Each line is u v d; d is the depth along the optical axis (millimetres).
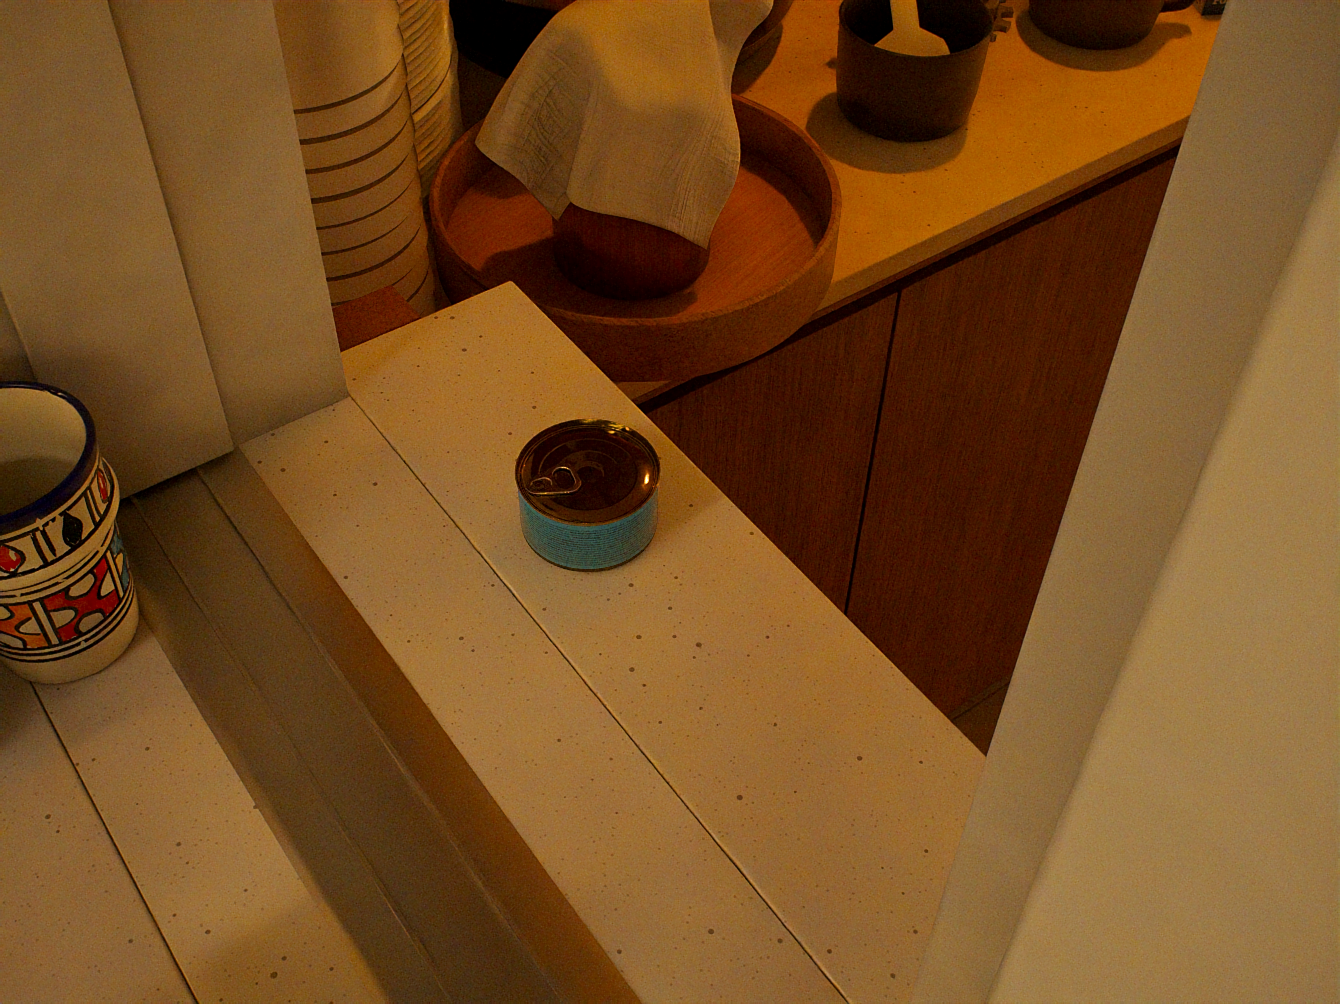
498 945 574
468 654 671
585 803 621
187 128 629
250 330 715
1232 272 133
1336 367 85
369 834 606
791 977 571
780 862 604
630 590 698
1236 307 134
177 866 599
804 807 621
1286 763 103
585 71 925
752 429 1207
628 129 937
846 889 596
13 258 609
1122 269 1414
